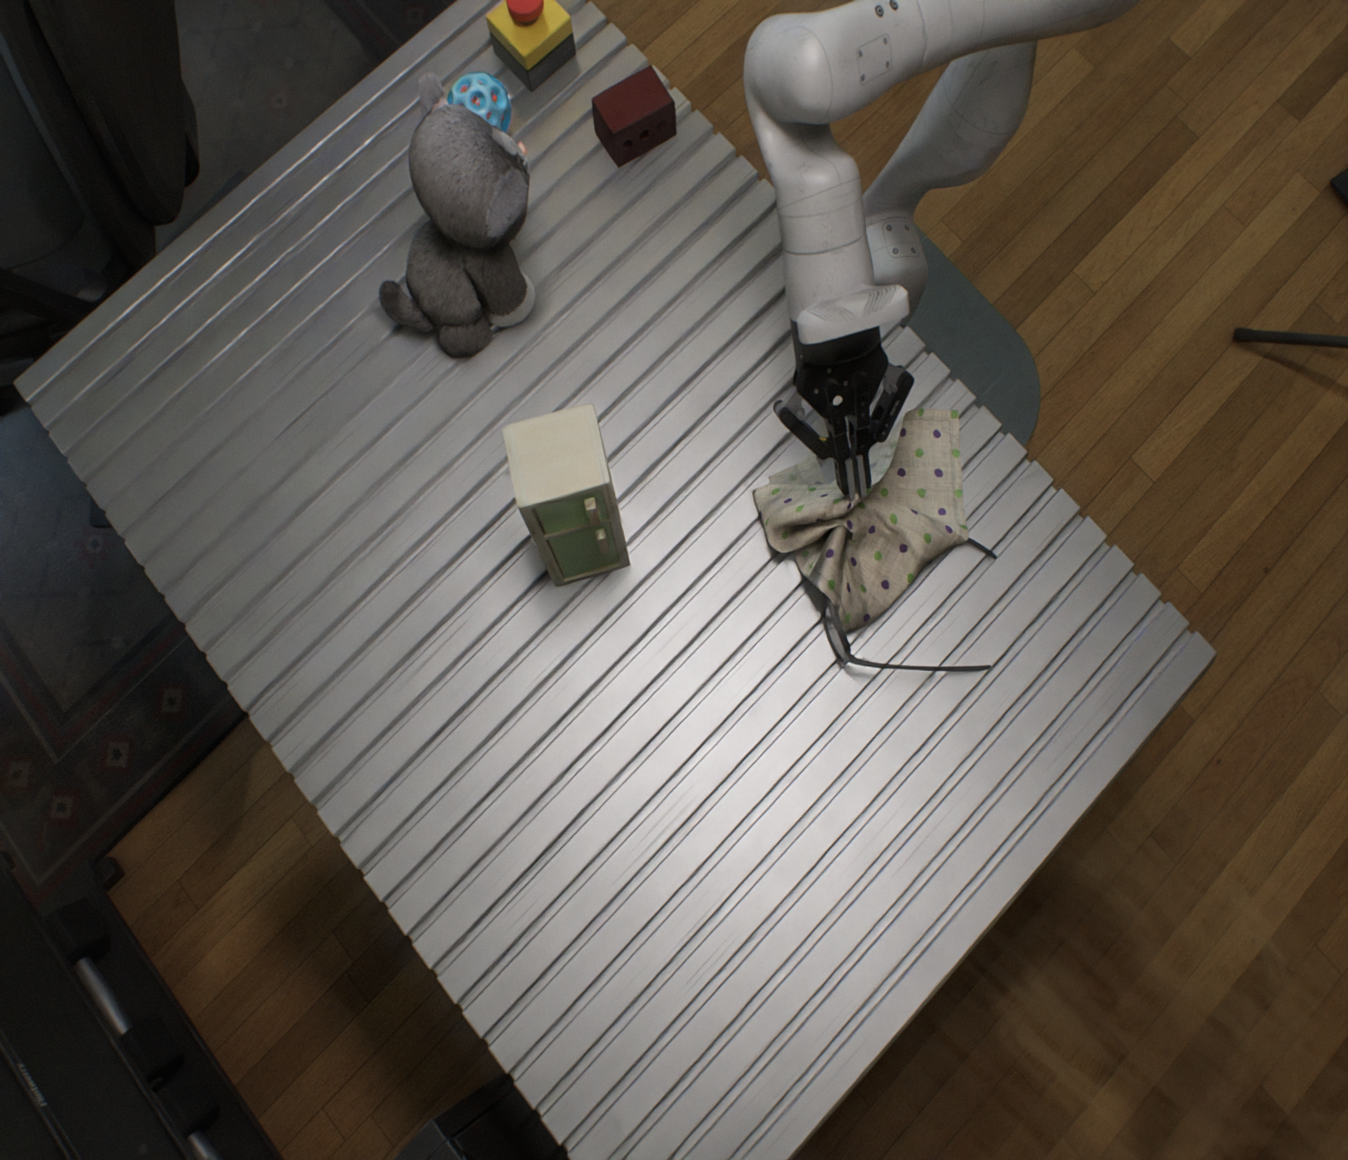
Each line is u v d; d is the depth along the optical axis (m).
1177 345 1.915
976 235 1.969
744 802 1.017
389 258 1.156
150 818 1.735
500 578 1.071
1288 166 2.000
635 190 1.172
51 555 1.837
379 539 1.094
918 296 1.306
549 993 0.978
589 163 1.181
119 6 1.155
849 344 0.890
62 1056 1.376
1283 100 2.035
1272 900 1.687
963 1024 1.650
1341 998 1.651
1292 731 1.751
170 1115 1.475
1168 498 1.847
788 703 1.039
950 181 1.128
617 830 1.012
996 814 1.012
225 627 1.063
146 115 1.211
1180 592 1.807
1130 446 1.870
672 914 0.994
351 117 1.200
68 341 1.138
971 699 1.050
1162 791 1.730
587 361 1.125
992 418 1.106
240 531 1.085
